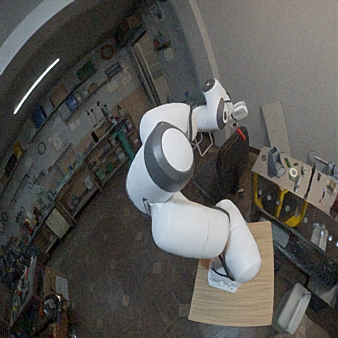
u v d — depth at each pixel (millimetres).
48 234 2998
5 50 337
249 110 1625
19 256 1596
